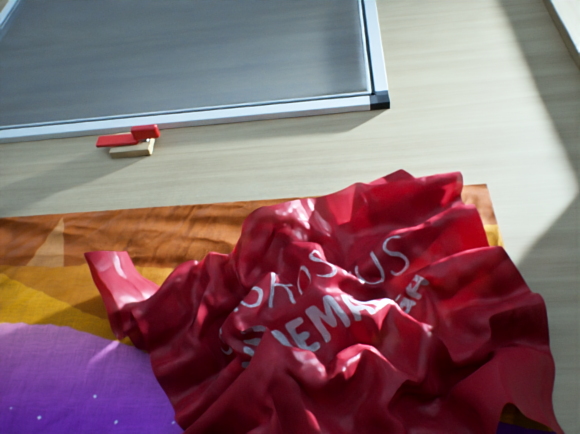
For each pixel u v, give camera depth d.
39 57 0.694
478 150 0.489
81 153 0.562
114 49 0.683
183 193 0.505
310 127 0.540
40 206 0.520
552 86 0.530
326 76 0.589
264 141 0.536
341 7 0.674
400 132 0.518
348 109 0.544
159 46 0.672
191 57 0.648
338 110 0.545
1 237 0.499
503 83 0.543
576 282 0.394
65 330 0.425
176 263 0.452
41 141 0.584
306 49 0.626
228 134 0.550
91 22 0.734
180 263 0.452
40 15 0.768
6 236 0.499
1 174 0.558
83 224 0.495
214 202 0.493
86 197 0.519
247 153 0.528
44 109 0.615
